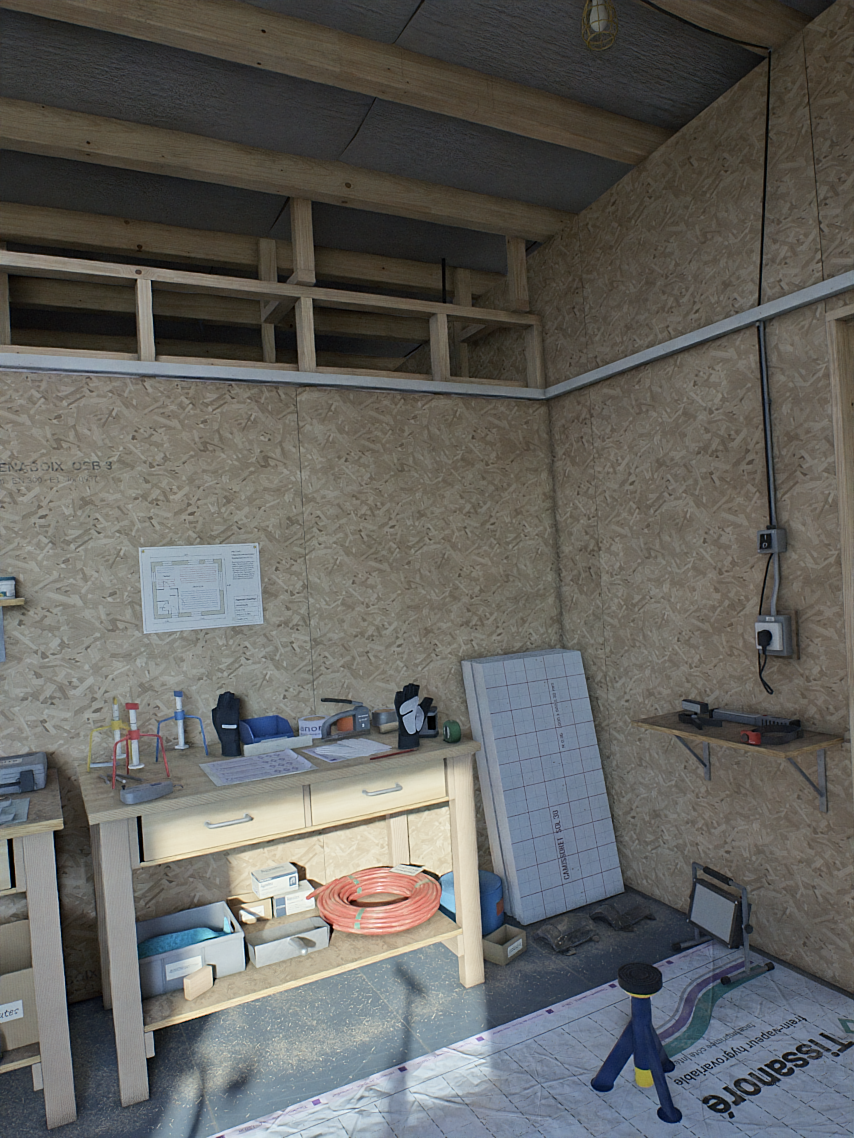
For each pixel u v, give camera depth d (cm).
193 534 267.6
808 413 228.5
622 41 234.1
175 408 265.8
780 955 246.8
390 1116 186.4
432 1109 188.1
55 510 246.9
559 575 342.2
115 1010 194.2
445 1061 207.0
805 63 221.5
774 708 244.9
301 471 287.0
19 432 242.4
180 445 266.3
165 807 199.6
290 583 283.9
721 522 260.2
